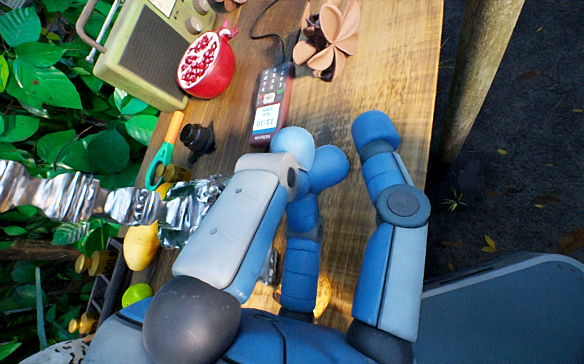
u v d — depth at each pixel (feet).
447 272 2.386
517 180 2.271
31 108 2.173
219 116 1.054
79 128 10.001
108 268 1.034
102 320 0.984
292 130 0.347
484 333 1.544
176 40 1.140
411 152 0.556
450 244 2.435
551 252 1.993
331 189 0.646
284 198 0.252
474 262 2.286
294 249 0.417
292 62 0.911
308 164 0.360
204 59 0.939
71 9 1.871
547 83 2.331
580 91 2.160
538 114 2.310
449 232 2.474
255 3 1.180
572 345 1.300
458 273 2.068
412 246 0.254
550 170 2.146
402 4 0.687
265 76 0.876
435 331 1.697
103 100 3.107
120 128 2.329
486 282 1.617
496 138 2.465
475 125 2.611
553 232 2.021
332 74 0.713
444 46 3.057
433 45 0.598
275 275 0.646
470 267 2.041
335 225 0.610
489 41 0.780
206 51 0.960
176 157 1.163
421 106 0.573
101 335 0.169
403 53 0.640
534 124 2.308
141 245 0.916
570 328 1.326
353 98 0.689
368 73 0.685
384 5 0.723
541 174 2.177
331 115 0.716
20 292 2.421
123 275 1.052
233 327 0.165
